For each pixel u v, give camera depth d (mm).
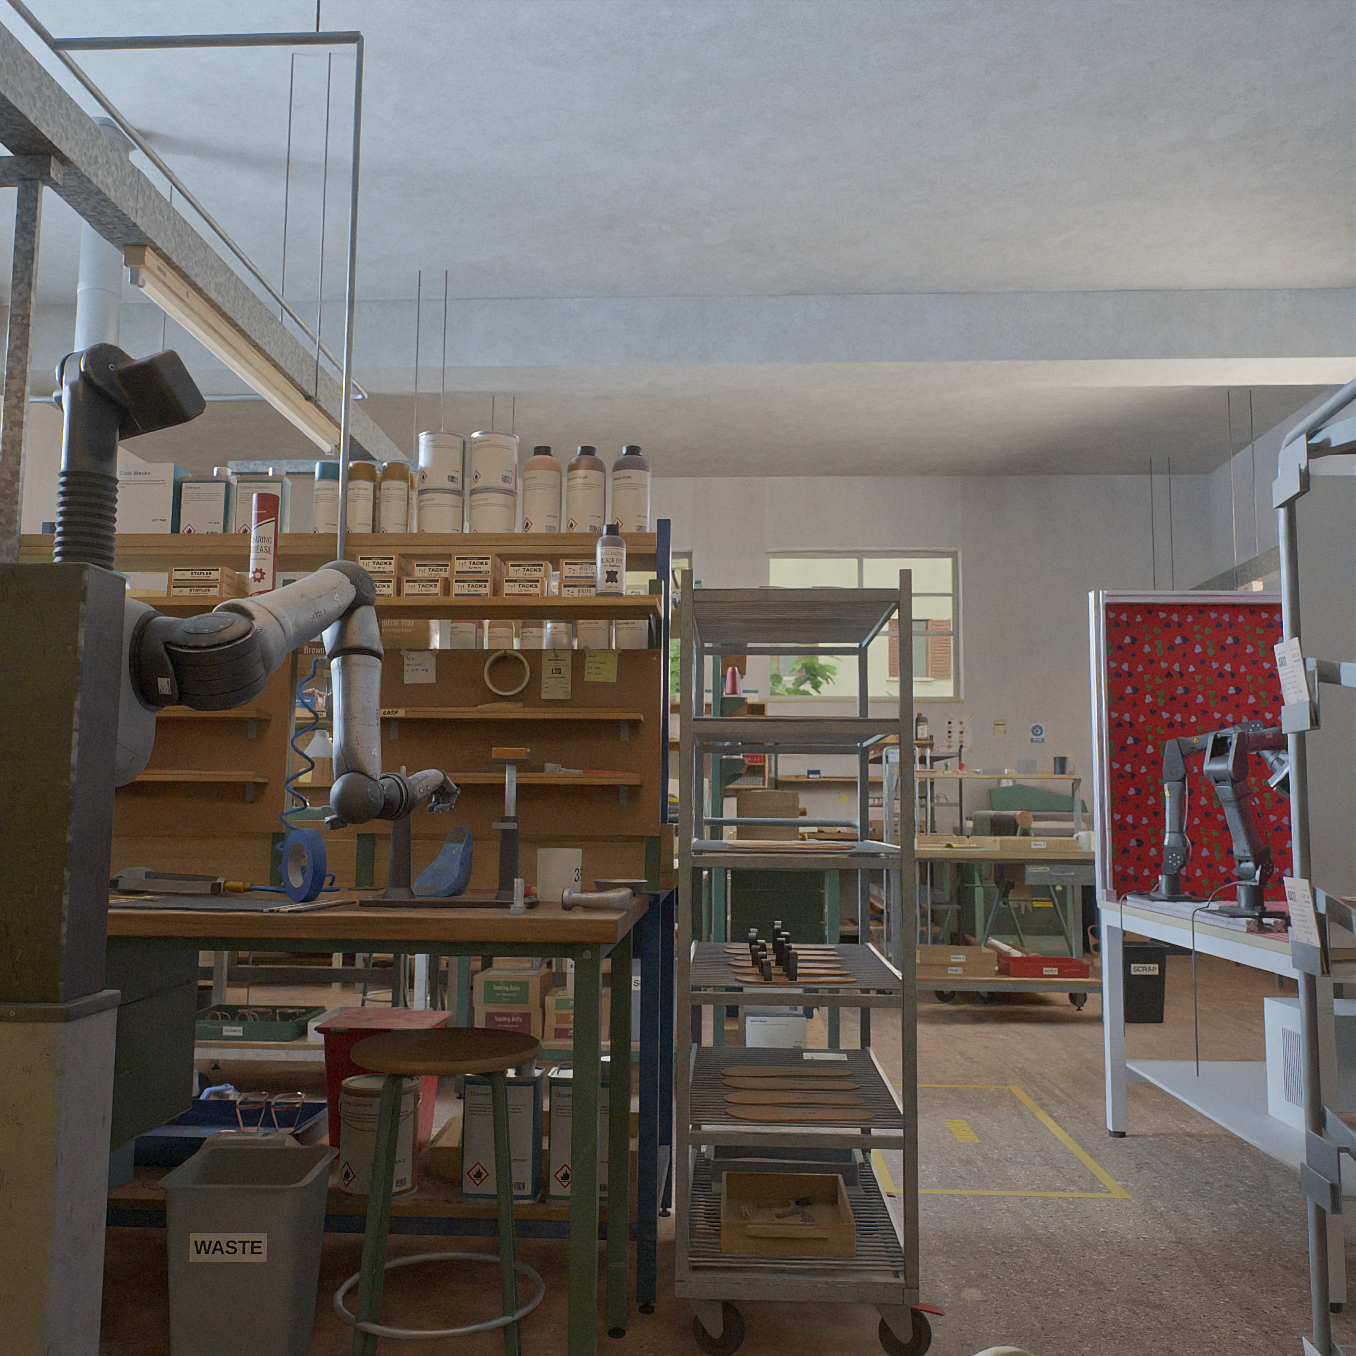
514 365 6554
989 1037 5612
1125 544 9836
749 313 6515
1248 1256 2841
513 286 6444
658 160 5185
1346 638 2644
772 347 6489
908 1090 2257
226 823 2515
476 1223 2521
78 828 1224
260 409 8467
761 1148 2938
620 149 5101
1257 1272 2742
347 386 2663
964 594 9862
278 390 4103
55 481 8487
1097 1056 5191
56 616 1234
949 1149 3726
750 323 6509
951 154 5116
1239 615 4091
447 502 2693
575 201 5540
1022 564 9863
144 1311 2473
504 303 6590
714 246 5967
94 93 2960
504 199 5528
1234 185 5346
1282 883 3998
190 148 5125
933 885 9553
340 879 2534
